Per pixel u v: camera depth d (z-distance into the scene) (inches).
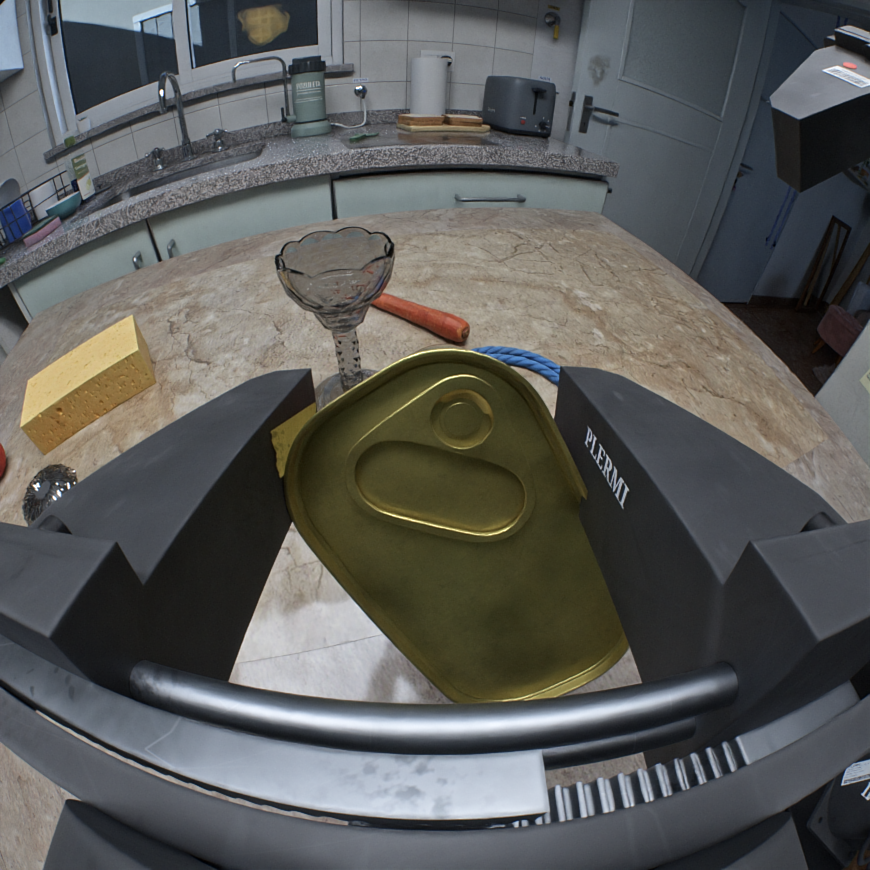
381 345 15.99
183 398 13.79
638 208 53.99
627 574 2.24
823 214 67.48
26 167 21.57
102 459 11.70
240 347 15.80
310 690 8.05
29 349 16.61
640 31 28.69
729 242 70.60
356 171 26.61
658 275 23.07
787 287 91.16
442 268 20.64
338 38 28.60
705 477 2.00
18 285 19.05
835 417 29.61
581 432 3.19
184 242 25.03
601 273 21.95
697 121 40.83
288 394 3.15
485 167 29.31
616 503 2.47
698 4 23.32
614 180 48.90
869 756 3.98
